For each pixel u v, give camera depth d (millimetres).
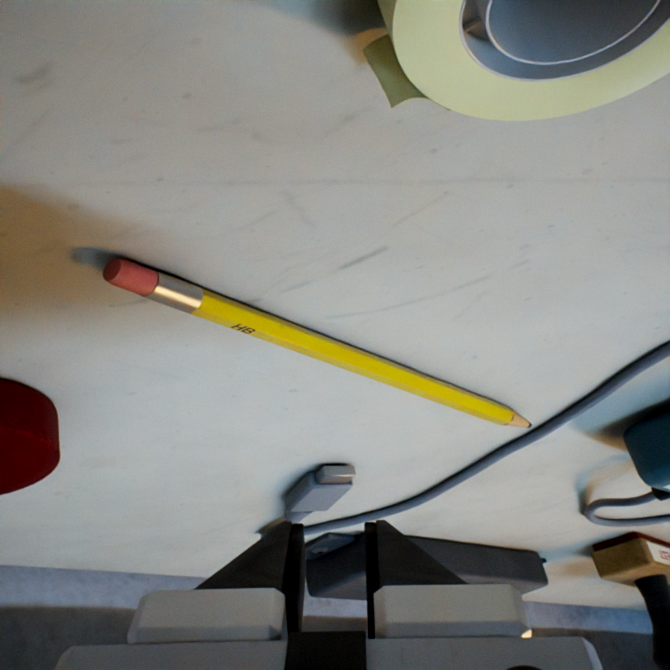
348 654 123
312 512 381
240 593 144
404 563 159
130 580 452
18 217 208
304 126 197
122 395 286
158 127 191
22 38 167
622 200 238
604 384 334
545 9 173
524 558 496
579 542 507
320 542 430
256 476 358
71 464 323
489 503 429
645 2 160
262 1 168
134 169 200
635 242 256
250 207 217
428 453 365
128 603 445
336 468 356
